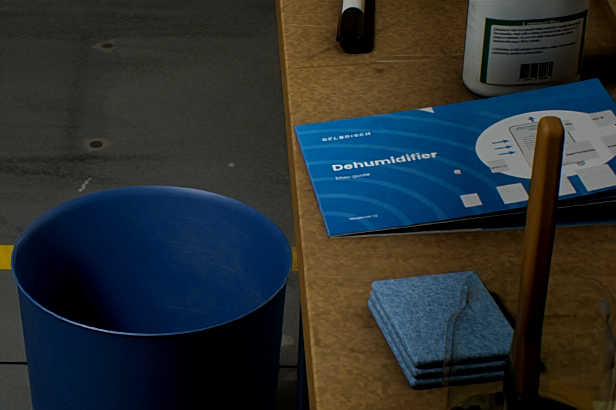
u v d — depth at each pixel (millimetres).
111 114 3074
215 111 3064
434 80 1259
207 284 2053
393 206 1095
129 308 2092
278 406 2311
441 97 1235
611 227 1072
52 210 1987
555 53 1205
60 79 3208
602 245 1054
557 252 1050
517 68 1209
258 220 1956
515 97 1190
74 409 1860
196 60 3249
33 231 1960
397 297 985
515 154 1125
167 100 3111
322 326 995
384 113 1219
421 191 1105
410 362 941
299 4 1389
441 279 999
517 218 1085
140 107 3092
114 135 3005
